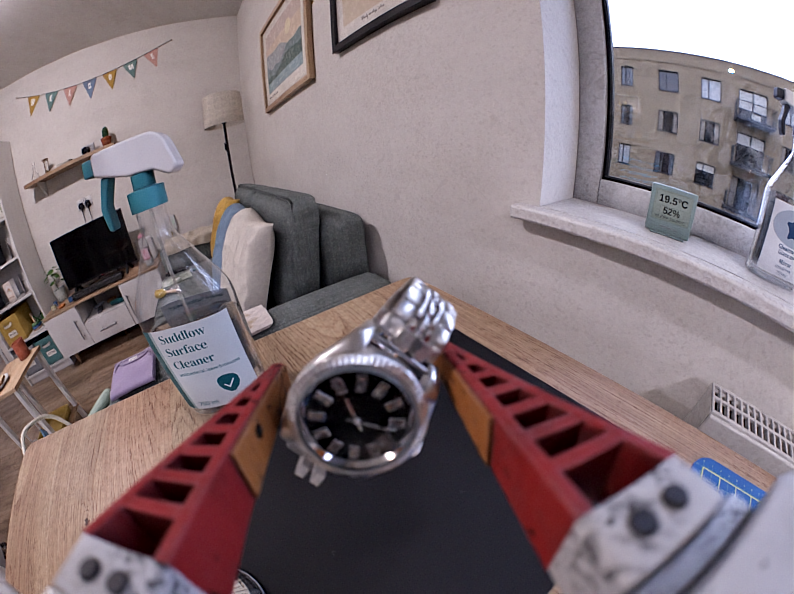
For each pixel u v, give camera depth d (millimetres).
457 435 226
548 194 425
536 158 386
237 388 245
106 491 141
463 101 440
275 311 679
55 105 719
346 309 418
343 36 580
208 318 204
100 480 148
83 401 999
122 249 1454
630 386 370
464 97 434
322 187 1051
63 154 949
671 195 275
